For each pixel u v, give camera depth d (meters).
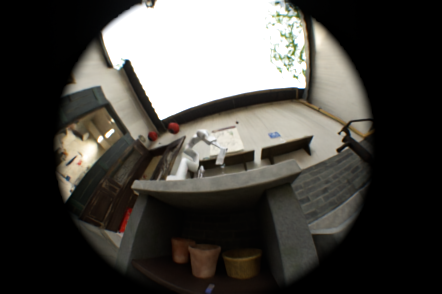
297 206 0.193
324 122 0.971
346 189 0.271
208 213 0.666
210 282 0.114
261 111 1.945
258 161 0.946
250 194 0.328
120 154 1.357
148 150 2.035
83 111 0.589
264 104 2.280
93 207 0.484
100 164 0.888
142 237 0.244
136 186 0.405
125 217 0.939
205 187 0.315
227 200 0.375
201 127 2.136
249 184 0.275
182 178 0.539
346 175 0.337
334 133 0.725
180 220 0.576
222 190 0.290
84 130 1.403
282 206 0.218
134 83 1.709
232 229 0.513
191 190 0.319
